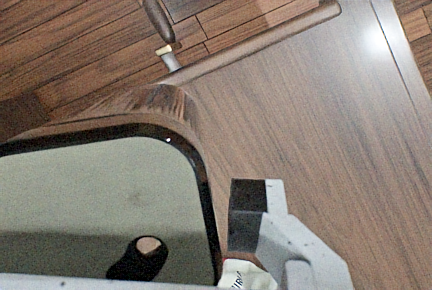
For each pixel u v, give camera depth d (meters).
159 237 0.105
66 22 1.219
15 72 1.271
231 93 0.514
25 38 1.239
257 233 0.114
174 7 1.191
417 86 0.529
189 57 1.231
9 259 0.105
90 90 1.276
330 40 0.489
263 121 0.522
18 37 1.239
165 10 1.194
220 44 1.215
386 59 0.492
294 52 0.495
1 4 1.213
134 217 0.103
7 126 1.033
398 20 0.507
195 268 0.108
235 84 0.510
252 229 0.114
